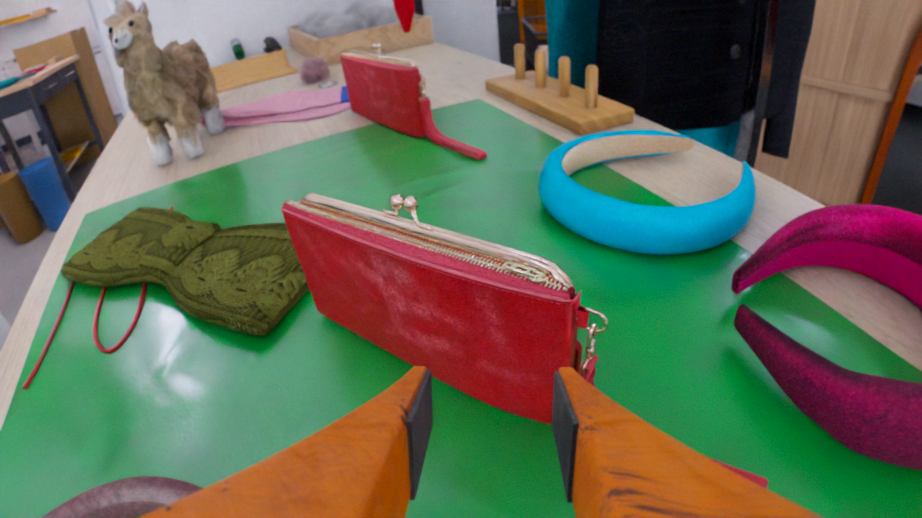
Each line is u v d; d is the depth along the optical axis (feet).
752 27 1.863
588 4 2.045
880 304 0.745
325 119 1.865
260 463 0.252
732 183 1.157
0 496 0.593
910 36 3.848
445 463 0.628
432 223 1.126
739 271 0.770
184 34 3.328
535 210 1.128
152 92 1.476
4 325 5.371
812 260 0.841
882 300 0.752
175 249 1.013
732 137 2.907
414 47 2.861
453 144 1.443
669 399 0.665
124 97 3.324
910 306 0.727
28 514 0.569
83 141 11.690
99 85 12.099
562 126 1.544
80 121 11.394
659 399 0.668
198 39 3.395
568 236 1.028
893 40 3.950
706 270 0.888
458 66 2.336
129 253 1.080
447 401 0.713
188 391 0.769
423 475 0.616
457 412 0.694
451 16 4.128
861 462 0.517
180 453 0.665
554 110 1.551
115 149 2.027
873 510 0.464
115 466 0.644
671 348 0.743
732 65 2.113
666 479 0.225
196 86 1.693
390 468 0.266
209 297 0.903
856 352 0.666
